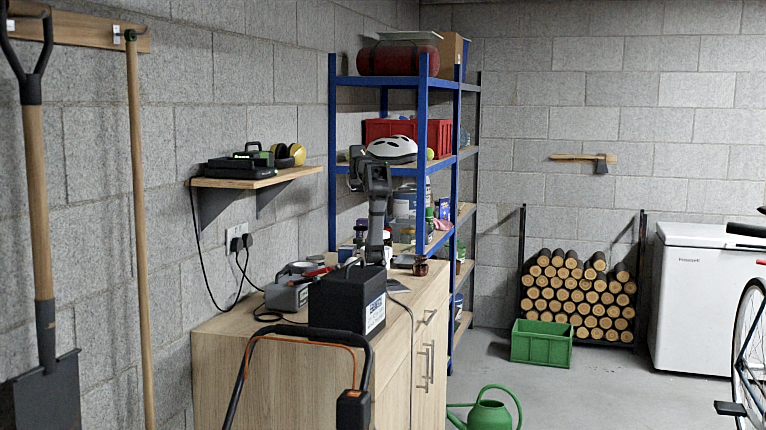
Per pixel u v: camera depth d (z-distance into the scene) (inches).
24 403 54.99
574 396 151.49
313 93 117.10
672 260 158.72
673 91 175.29
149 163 73.07
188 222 81.14
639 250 180.56
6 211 54.95
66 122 60.87
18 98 55.47
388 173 99.14
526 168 187.86
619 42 176.89
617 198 182.81
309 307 79.12
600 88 179.73
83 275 64.05
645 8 174.08
